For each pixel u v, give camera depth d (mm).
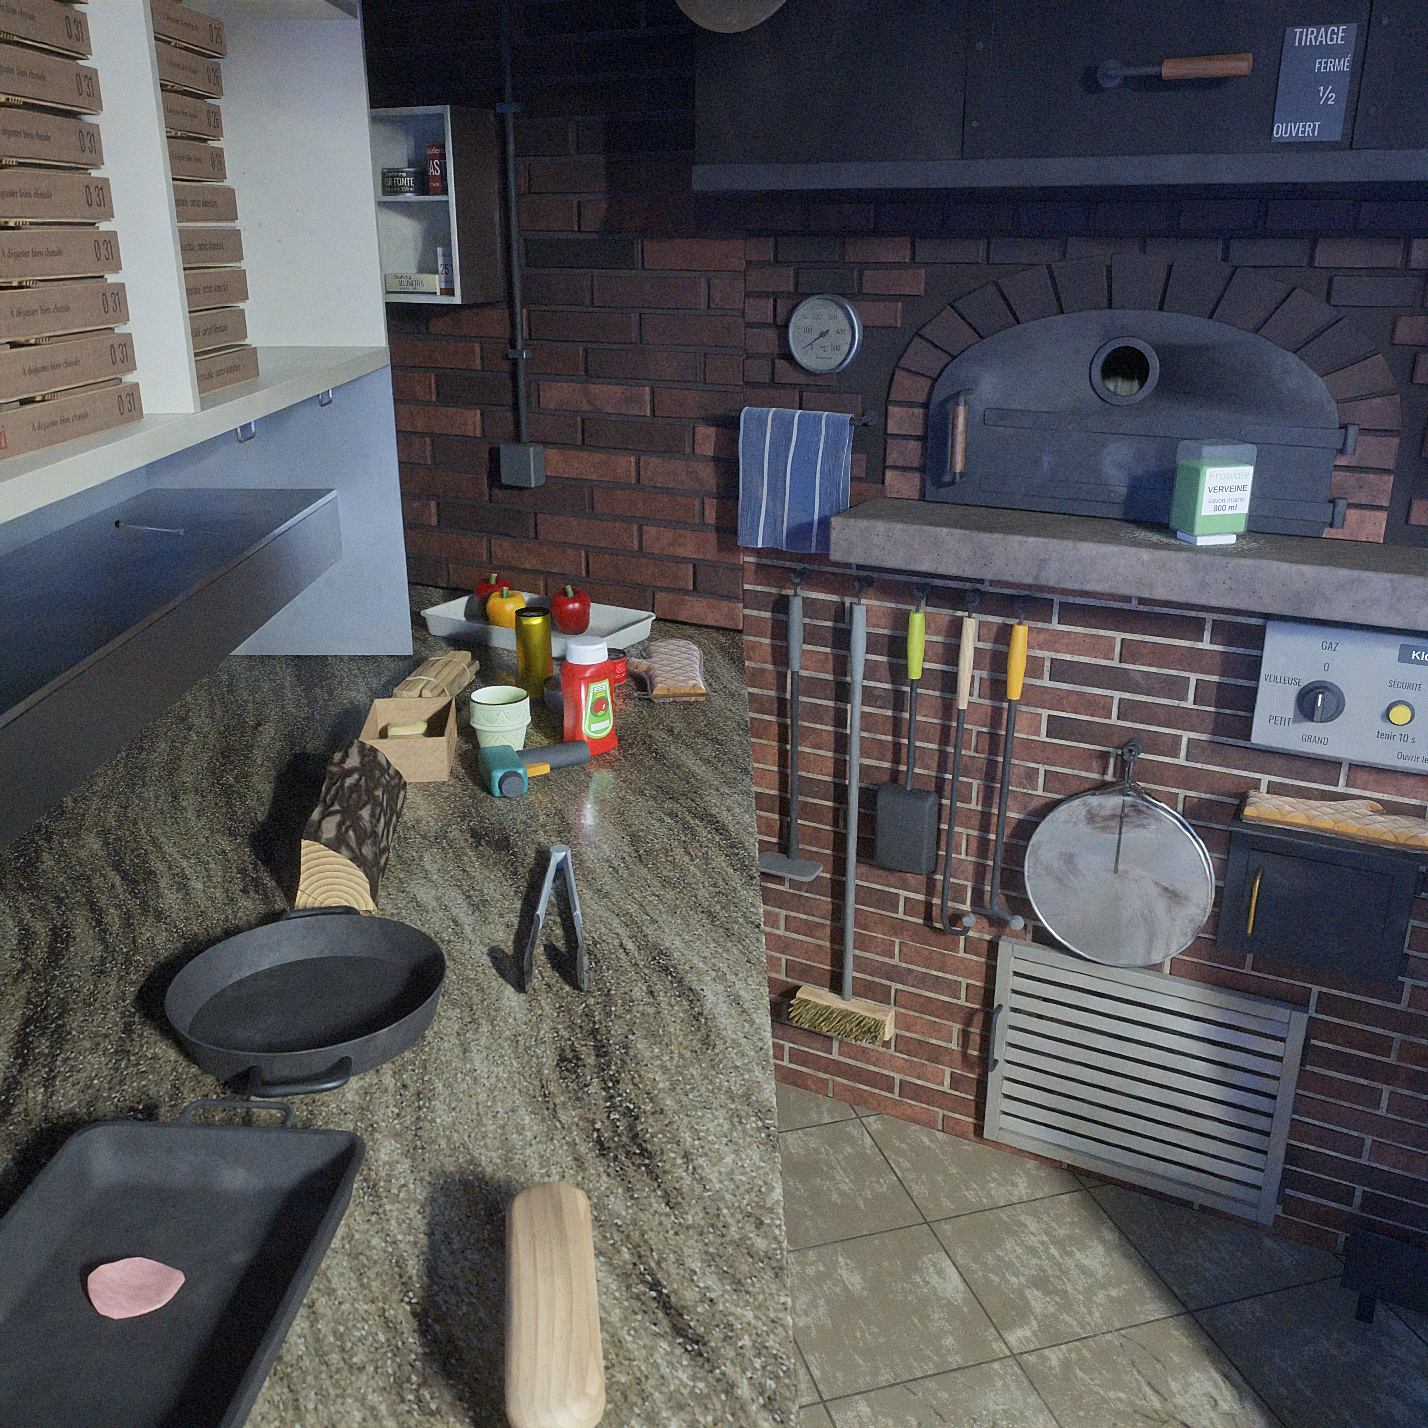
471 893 1464
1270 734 1958
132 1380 843
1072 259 1959
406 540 2712
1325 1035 2129
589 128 2257
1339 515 1870
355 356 1921
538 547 2565
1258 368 1871
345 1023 1216
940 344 2085
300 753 1854
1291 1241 2253
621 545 2472
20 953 1343
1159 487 1981
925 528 1995
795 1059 2645
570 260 2349
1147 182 1665
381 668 2211
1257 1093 2564
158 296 1292
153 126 1242
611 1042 1196
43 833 1609
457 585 2687
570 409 2439
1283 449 1887
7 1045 1192
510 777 1687
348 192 2008
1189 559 1829
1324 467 1869
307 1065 1116
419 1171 1033
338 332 2075
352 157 1992
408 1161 1044
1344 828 1887
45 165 1128
